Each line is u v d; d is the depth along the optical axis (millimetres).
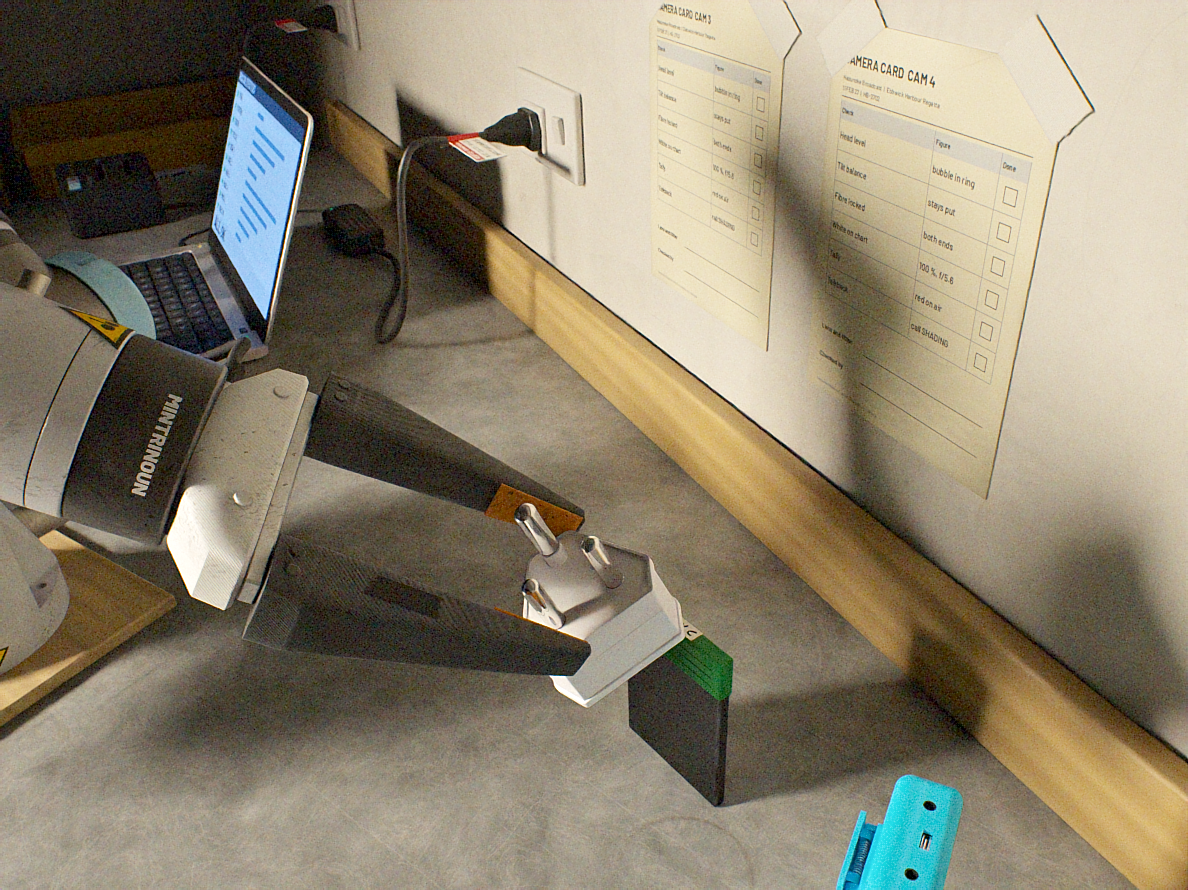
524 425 841
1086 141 414
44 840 518
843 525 605
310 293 1083
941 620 547
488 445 818
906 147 503
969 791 522
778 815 515
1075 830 498
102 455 299
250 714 586
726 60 617
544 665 342
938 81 473
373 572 318
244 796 537
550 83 833
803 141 576
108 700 599
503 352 952
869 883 342
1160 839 450
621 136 765
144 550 719
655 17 675
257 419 340
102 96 1837
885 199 527
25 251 424
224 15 2069
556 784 537
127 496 305
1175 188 385
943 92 472
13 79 1953
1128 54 387
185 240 1231
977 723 543
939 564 571
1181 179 382
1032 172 440
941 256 502
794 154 586
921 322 528
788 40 560
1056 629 503
